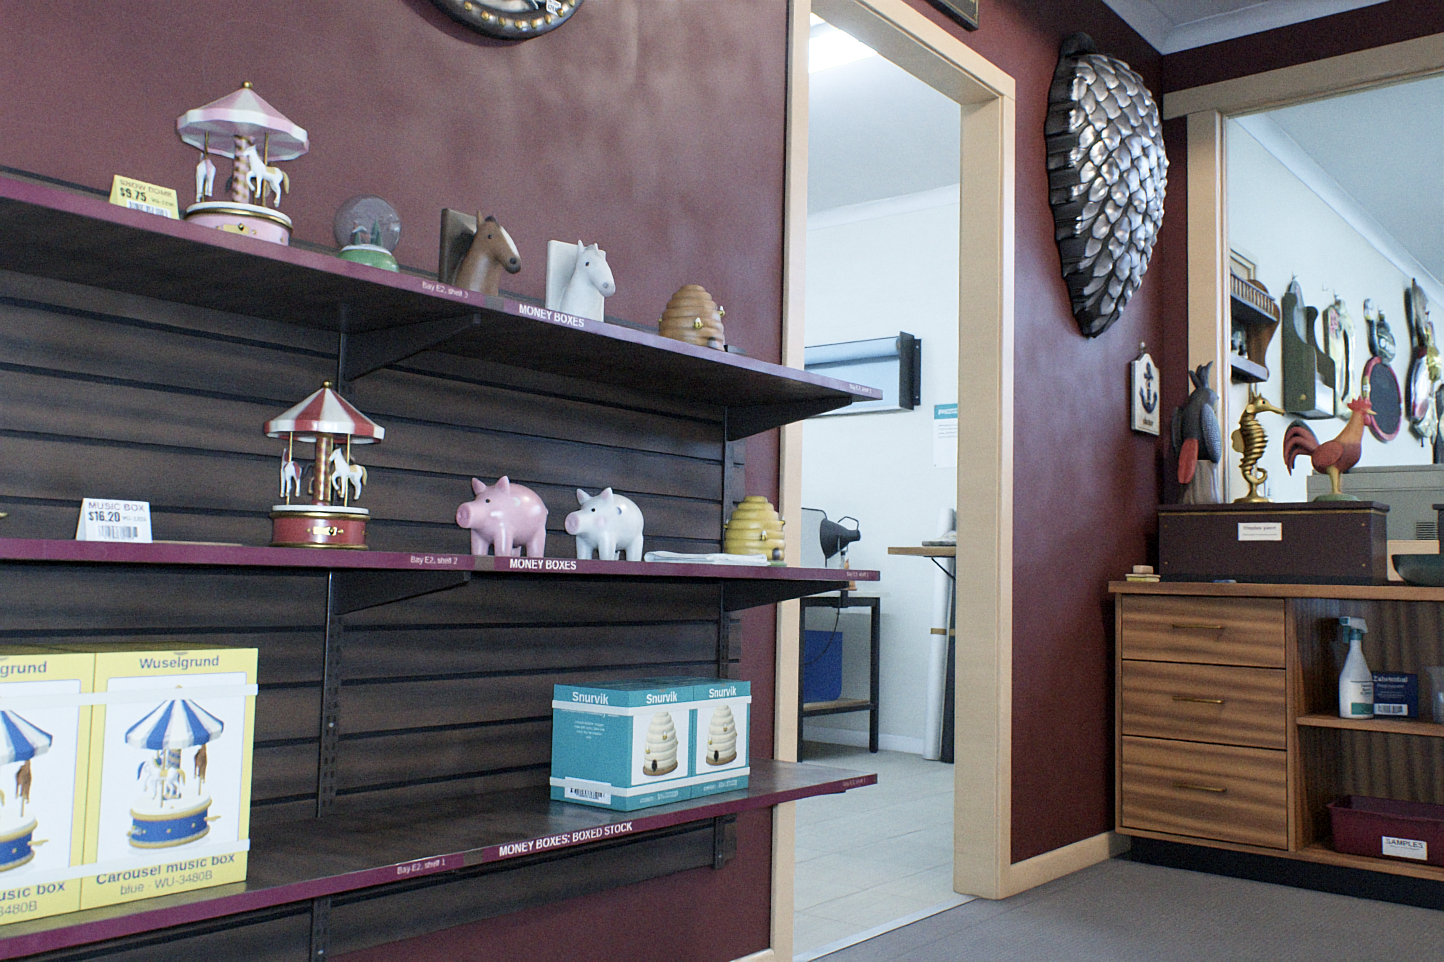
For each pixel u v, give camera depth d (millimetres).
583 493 1896
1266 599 3472
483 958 1937
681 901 2290
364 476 1559
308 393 1723
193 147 1617
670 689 1882
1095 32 3871
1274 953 2777
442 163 1924
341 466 1518
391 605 1816
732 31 2484
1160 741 3623
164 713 1288
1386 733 3703
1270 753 3436
